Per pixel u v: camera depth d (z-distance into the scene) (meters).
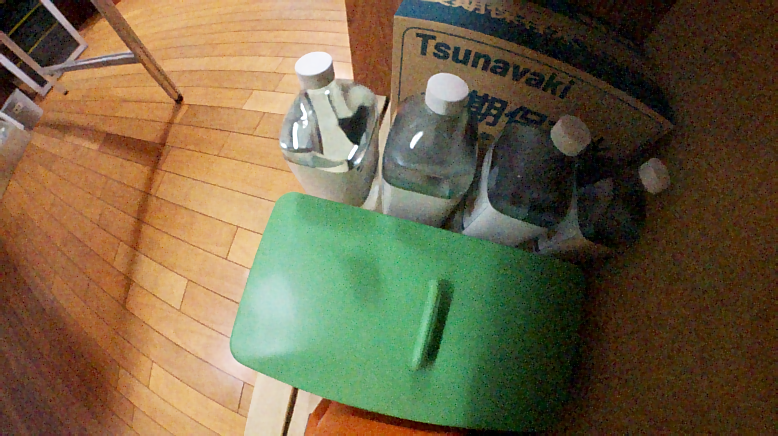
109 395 0.355
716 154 0.138
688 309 0.148
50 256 0.453
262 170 0.553
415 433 0.214
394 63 0.248
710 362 0.106
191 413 0.375
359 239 0.273
